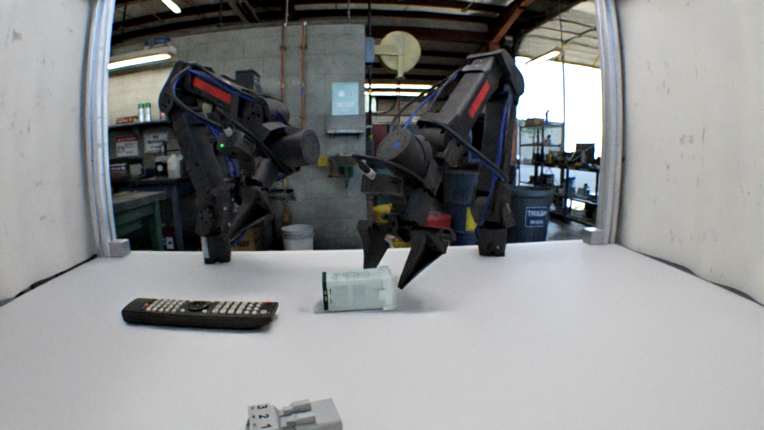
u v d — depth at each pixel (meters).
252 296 0.522
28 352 0.280
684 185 0.578
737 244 0.433
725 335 0.308
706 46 0.450
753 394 0.191
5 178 0.411
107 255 0.685
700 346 0.303
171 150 3.012
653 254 0.662
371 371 0.338
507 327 0.419
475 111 0.603
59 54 0.519
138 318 0.397
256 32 3.126
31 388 0.223
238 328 0.412
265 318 0.412
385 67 3.462
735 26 0.369
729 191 0.446
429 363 0.350
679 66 0.547
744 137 0.405
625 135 0.744
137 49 3.010
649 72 0.624
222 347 0.371
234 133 0.491
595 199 4.802
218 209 0.641
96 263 0.637
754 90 0.359
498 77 0.644
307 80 3.260
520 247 0.784
